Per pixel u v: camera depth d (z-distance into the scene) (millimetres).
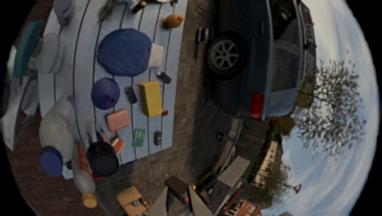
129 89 400
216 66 1672
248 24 1201
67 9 94
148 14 358
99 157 201
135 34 324
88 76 284
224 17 1418
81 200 752
